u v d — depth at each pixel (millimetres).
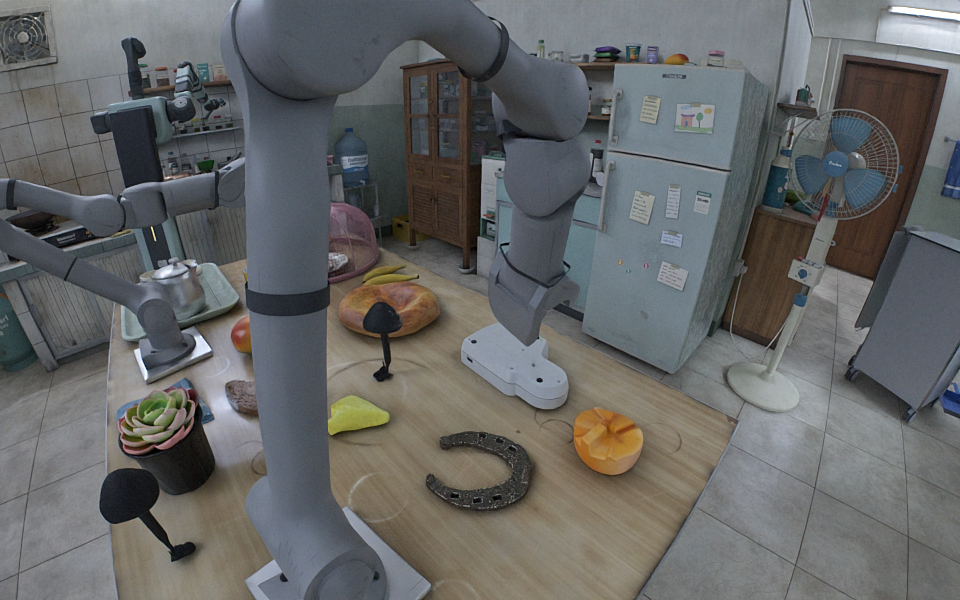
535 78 274
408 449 509
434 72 2472
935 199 2331
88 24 1573
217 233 2177
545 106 287
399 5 161
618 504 426
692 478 451
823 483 1156
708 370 1837
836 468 1206
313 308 199
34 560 809
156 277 745
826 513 1043
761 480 1215
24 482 1049
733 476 1248
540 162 328
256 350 202
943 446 1187
